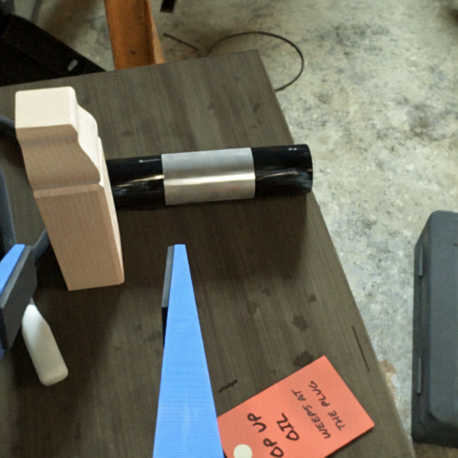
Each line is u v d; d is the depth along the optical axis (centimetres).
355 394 32.4
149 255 36.3
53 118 26.1
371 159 143.6
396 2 171.5
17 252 19.5
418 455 110.3
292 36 163.5
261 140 40.8
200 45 160.9
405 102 152.8
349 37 163.9
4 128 40.0
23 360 32.9
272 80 155.3
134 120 41.4
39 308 34.4
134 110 41.8
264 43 161.9
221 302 34.9
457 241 119.1
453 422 101.9
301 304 34.9
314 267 36.2
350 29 165.5
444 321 110.9
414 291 125.1
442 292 113.8
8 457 30.4
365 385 32.7
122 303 34.7
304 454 30.7
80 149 26.9
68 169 27.2
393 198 138.2
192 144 40.5
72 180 27.7
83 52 158.4
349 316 34.7
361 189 139.2
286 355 33.4
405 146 145.8
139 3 134.9
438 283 114.7
